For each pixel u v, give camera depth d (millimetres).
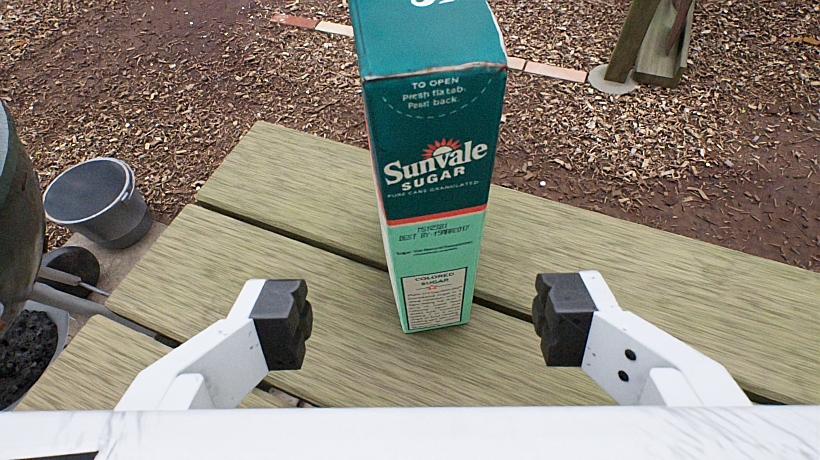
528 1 1861
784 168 1302
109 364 256
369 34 117
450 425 65
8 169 481
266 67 1742
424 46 114
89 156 1512
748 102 1462
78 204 1273
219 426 67
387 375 242
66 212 1231
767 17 1690
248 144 349
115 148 1535
